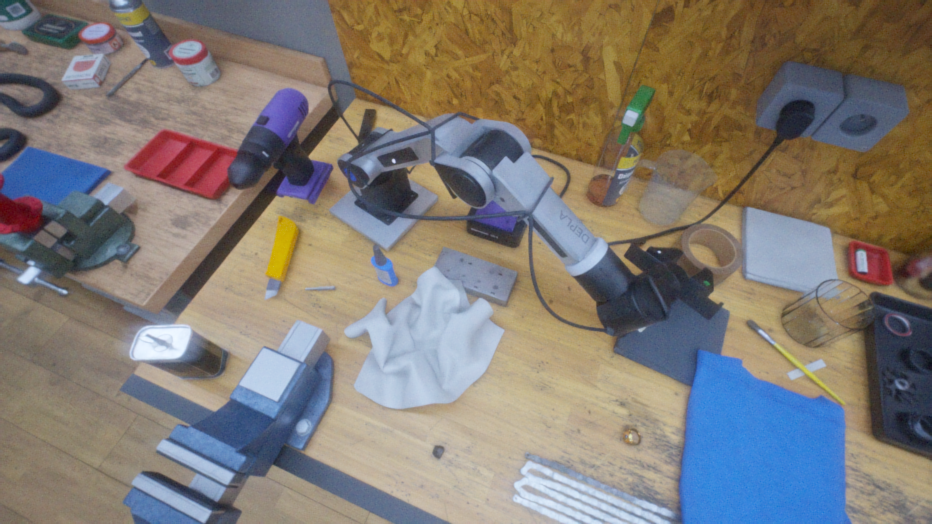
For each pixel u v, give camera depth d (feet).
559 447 1.991
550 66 2.418
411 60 2.755
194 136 2.932
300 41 2.993
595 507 1.868
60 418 4.619
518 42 2.371
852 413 2.078
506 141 1.611
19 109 2.963
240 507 4.202
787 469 1.898
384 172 2.329
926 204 2.257
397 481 1.915
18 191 2.643
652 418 2.060
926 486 1.918
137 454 4.441
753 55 1.981
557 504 1.860
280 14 2.859
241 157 2.013
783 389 2.108
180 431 1.633
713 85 2.163
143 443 4.496
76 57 3.249
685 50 2.075
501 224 2.469
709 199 2.758
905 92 1.875
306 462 1.948
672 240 2.592
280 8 2.816
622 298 1.643
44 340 5.069
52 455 4.431
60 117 3.021
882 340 2.265
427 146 1.695
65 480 4.314
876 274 2.472
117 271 2.385
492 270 2.351
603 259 1.611
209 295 2.384
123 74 3.270
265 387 1.826
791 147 2.278
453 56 2.608
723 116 2.278
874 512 1.864
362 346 2.237
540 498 1.869
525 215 1.579
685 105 2.307
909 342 2.260
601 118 2.576
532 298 2.386
